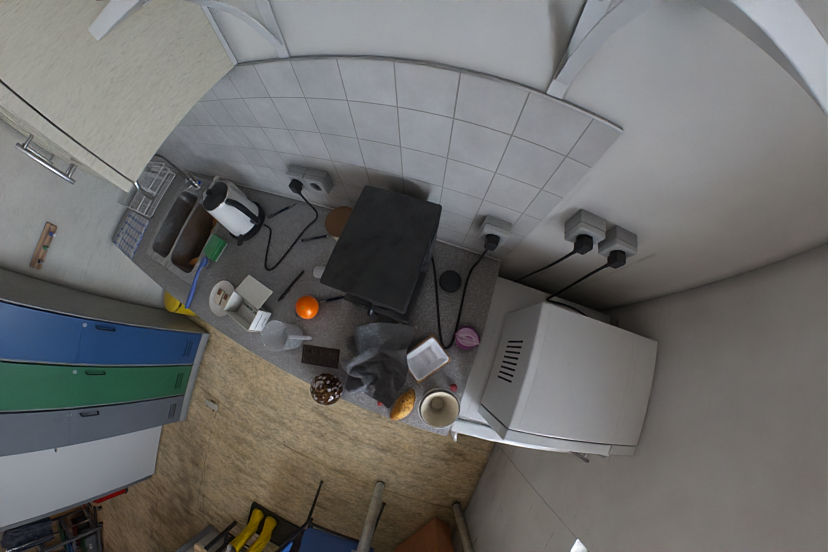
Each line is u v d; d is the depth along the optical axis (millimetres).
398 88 320
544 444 440
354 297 460
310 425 1419
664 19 92
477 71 259
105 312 780
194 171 944
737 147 134
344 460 1343
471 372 746
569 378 483
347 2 201
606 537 326
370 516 910
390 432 1408
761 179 131
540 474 785
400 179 563
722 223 238
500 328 786
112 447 788
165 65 191
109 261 914
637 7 68
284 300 770
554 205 443
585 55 158
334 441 1386
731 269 297
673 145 205
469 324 736
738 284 287
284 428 1405
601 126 245
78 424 473
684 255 366
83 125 119
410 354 670
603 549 304
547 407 466
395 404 641
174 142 680
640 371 470
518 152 361
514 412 469
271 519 1114
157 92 203
